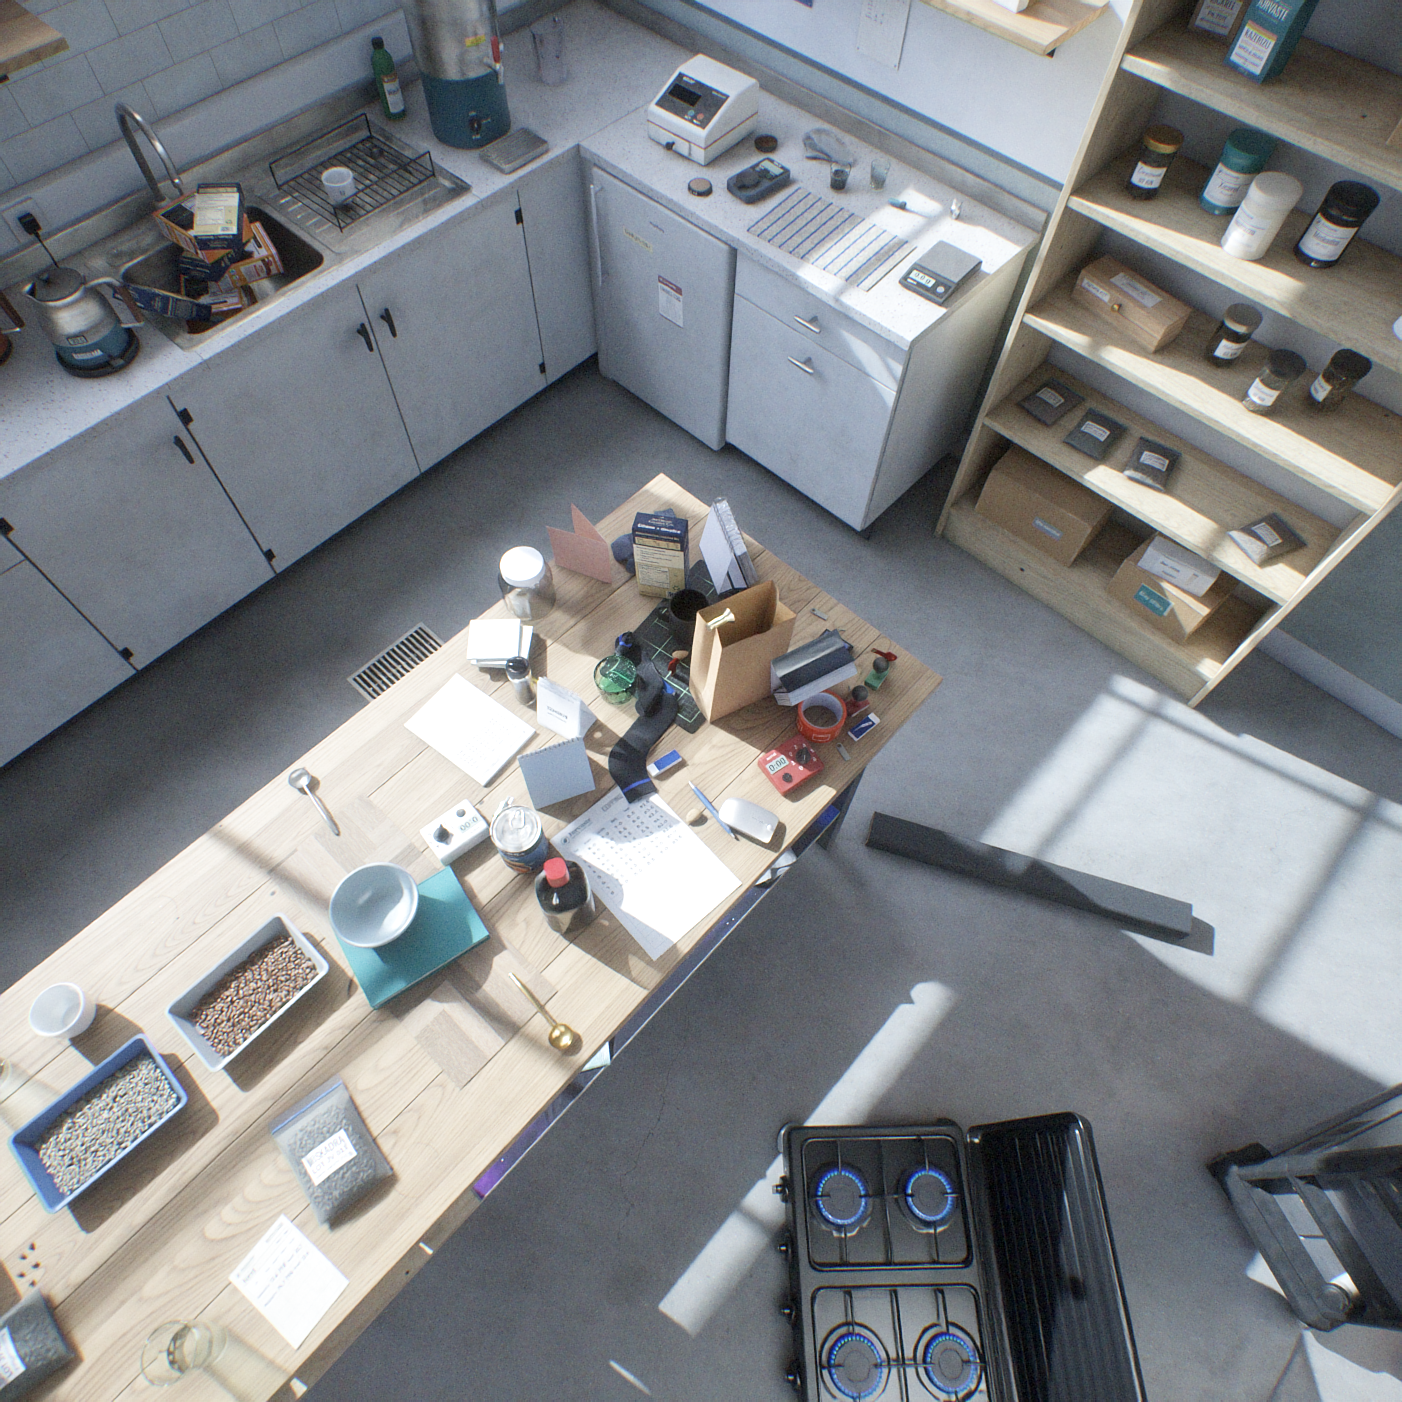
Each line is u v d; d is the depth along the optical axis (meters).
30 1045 1.556
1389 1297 1.892
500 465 3.393
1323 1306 2.068
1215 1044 2.473
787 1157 2.261
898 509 3.324
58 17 2.214
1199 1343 2.158
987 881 2.664
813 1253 2.157
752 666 1.737
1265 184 1.976
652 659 1.930
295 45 2.641
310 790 1.782
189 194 2.481
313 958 1.616
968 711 2.939
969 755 2.866
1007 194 2.635
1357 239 2.116
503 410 3.346
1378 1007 2.526
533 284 3.075
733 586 2.007
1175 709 2.954
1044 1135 2.073
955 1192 2.218
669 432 3.483
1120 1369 1.795
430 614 3.080
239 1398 1.335
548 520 3.276
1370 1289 1.907
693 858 1.728
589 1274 2.203
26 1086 1.526
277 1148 1.488
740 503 3.326
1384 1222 1.842
